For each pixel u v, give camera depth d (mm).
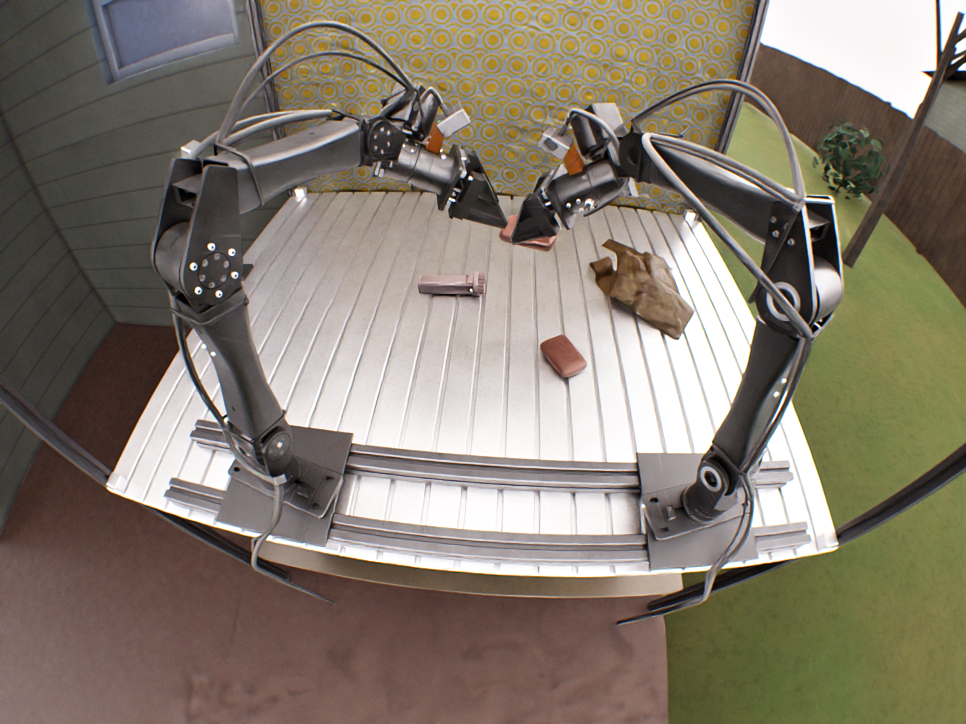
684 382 769
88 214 1451
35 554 1067
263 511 532
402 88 481
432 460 613
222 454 635
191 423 672
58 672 767
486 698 1021
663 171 285
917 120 2105
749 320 899
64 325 1641
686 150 351
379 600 1231
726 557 494
